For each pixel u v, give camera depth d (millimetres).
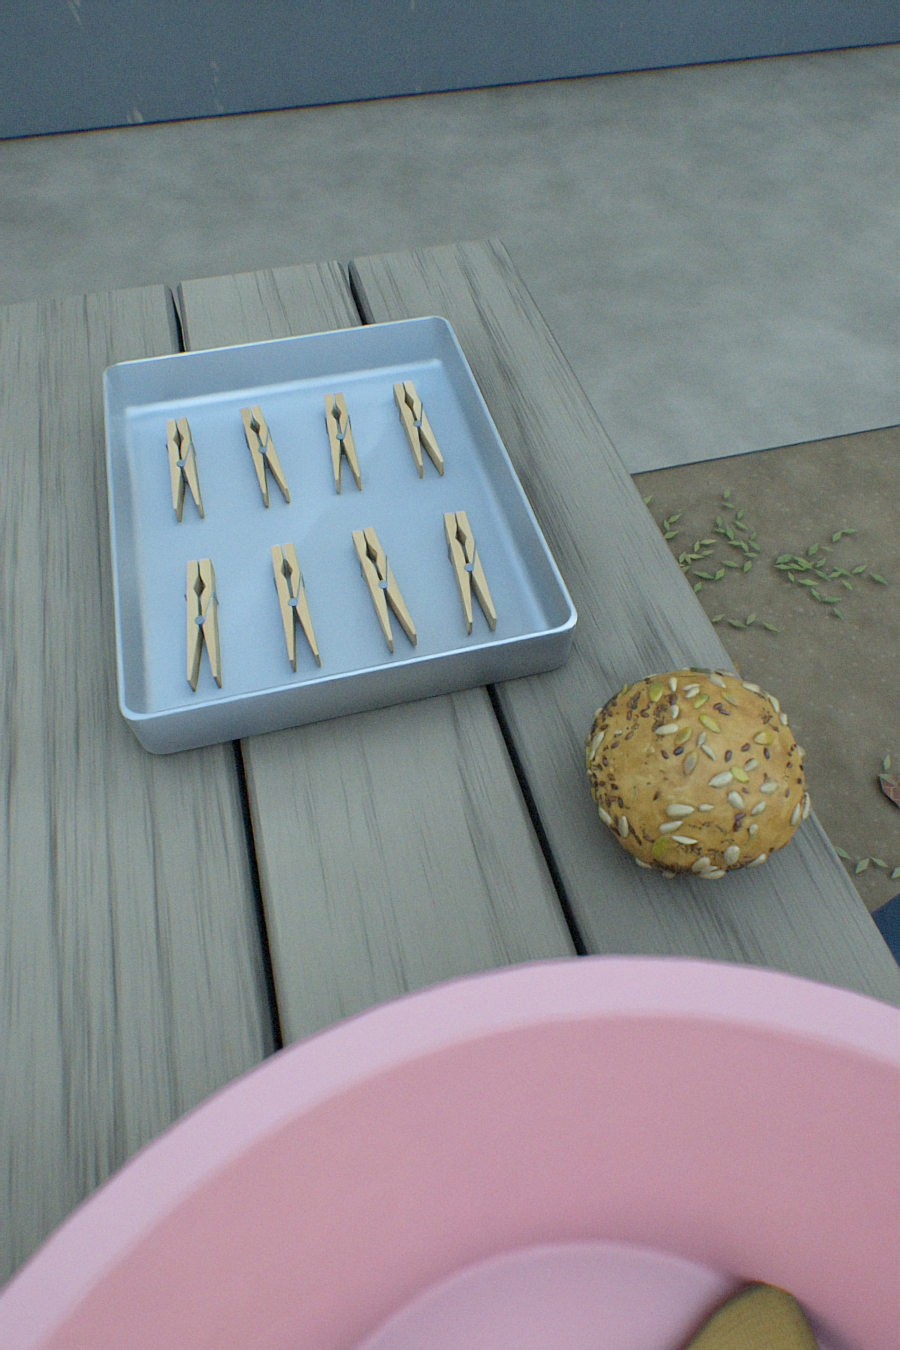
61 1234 168
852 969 316
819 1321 248
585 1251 263
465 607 394
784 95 1740
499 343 529
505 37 1690
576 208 1482
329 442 472
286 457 465
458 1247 250
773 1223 236
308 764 362
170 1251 177
